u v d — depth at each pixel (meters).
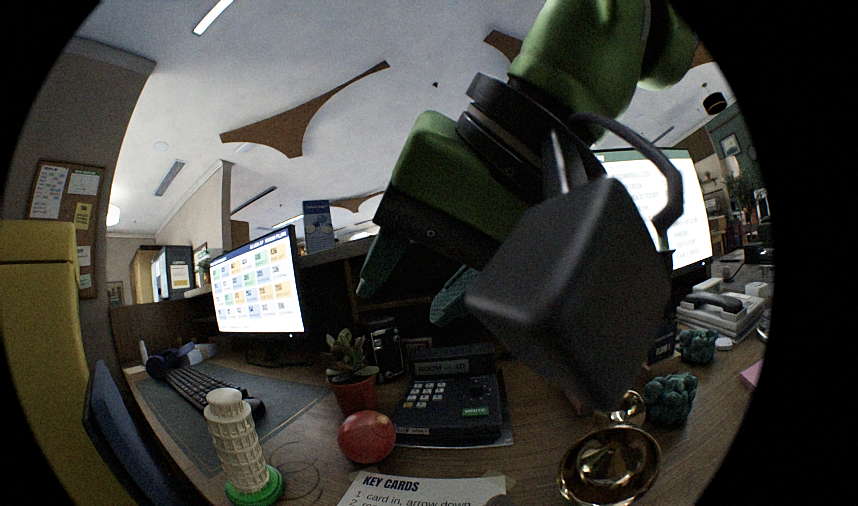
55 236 0.166
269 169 3.131
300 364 0.656
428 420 0.268
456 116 2.603
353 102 2.132
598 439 0.107
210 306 1.267
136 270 2.667
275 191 3.964
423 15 1.067
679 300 0.287
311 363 0.666
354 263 0.693
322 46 1.284
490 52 1.439
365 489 0.178
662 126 1.668
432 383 0.371
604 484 0.077
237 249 0.726
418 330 0.809
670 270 0.208
